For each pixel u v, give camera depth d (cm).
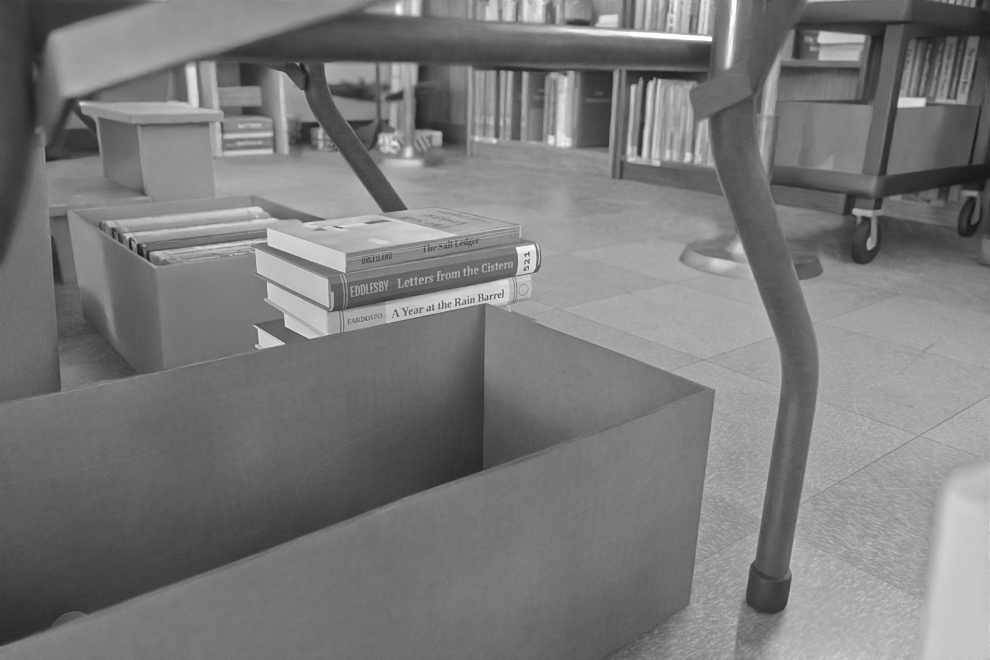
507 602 47.2
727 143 42.1
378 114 384.0
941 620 15.9
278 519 65.8
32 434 51.9
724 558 66.9
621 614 55.4
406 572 41.6
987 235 206.6
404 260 69.6
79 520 55.4
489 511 44.2
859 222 168.9
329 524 69.2
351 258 65.8
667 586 58.3
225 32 20.0
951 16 161.3
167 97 335.7
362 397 67.9
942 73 211.4
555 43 35.3
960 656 15.8
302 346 62.9
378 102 381.3
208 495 61.2
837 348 118.7
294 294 70.0
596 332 123.6
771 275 48.0
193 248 103.7
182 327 92.3
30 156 22.2
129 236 110.0
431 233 73.6
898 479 80.6
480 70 352.2
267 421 62.7
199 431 59.2
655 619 58.5
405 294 69.6
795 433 55.4
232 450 61.4
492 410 76.1
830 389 103.2
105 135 168.6
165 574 60.7
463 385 74.7
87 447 54.3
